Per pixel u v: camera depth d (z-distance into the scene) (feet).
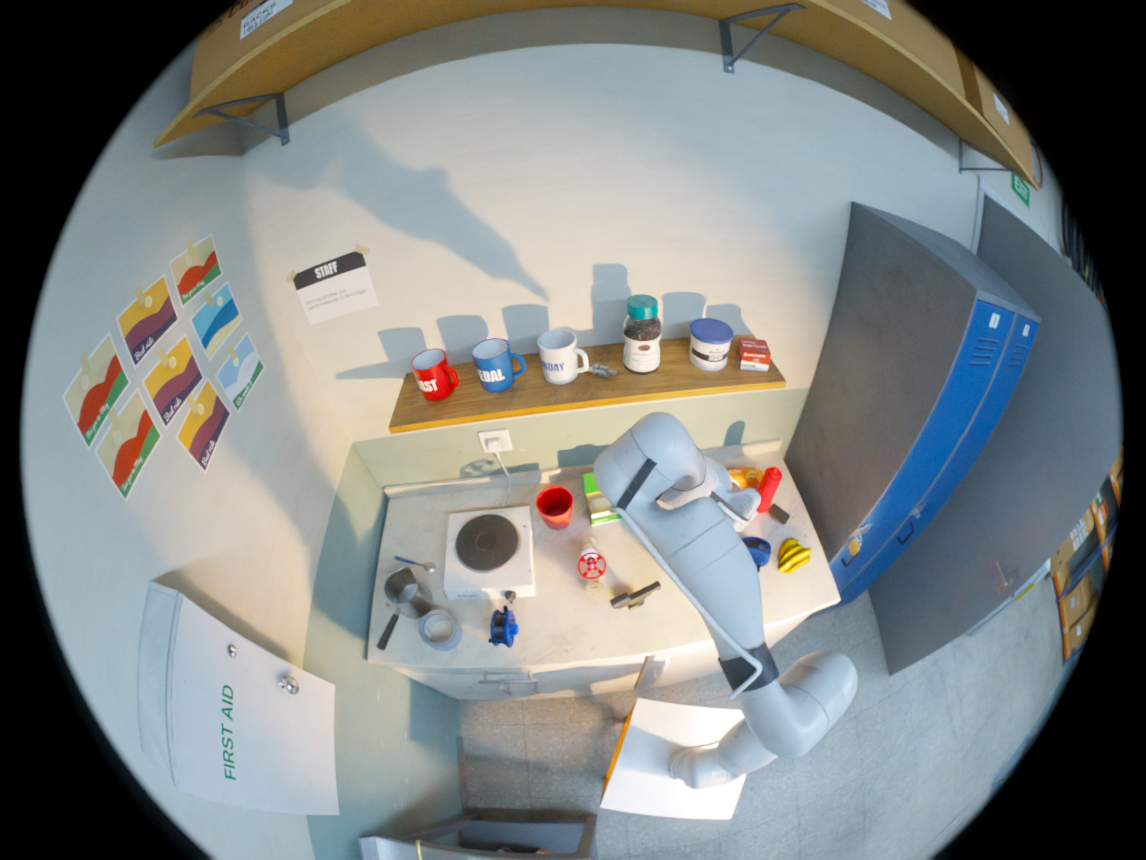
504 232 2.497
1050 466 1.489
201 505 1.549
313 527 2.827
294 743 1.271
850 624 5.244
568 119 1.932
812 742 0.761
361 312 2.771
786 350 3.386
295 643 2.164
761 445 4.240
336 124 1.636
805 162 2.067
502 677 3.628
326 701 1.766
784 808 3.221
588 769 4.358
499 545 3.598
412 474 4.159
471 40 1.389
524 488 4.309
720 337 2.733
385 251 2.454
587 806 3.893
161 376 1.228
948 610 3.220
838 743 3.783
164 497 1.221
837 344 3.088
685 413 3.868
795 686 0.912
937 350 1.781
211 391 1.720
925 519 3.394
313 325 2.761
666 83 1.723
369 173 1.995
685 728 2.651
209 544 1.558
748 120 1.880
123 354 0.872
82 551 0.451
